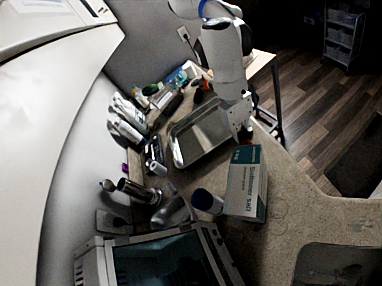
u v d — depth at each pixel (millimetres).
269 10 3429
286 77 1883
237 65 316
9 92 67
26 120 81
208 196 355
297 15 2048
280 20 2860
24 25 79
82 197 358
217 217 478
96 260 188
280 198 428
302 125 1456
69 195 317
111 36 508
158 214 509
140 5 787
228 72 322
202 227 360
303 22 2131
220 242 371
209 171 583
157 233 288
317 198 379
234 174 315
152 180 681
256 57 974
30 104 90
